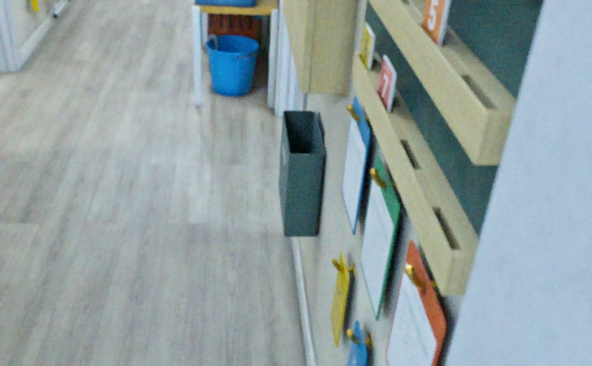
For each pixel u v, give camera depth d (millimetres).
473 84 547
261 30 4101
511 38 521
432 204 633
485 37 575
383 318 982
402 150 725
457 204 634
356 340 1052
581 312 225
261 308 2027
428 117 739
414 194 672
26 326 1887
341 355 1347
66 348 1826
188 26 4370
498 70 546
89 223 2348
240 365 1819
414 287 747
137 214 2419
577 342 228
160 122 3094
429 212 621
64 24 4219
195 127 3075
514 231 351
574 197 230
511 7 522
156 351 1841
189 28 4335
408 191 695
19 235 2257
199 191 2589
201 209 2479
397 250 903
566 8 321
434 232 605
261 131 3090
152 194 2545
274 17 3072
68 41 3952
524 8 499
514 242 351
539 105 348
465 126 527
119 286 2066
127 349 1839
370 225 981
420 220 650
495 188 405
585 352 222
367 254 999
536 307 258
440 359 715
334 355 1437
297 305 2051
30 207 2407
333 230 1466
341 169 1367
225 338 1904
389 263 874
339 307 1242
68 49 3836
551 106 312
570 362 232
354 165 1114
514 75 515
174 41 4092
